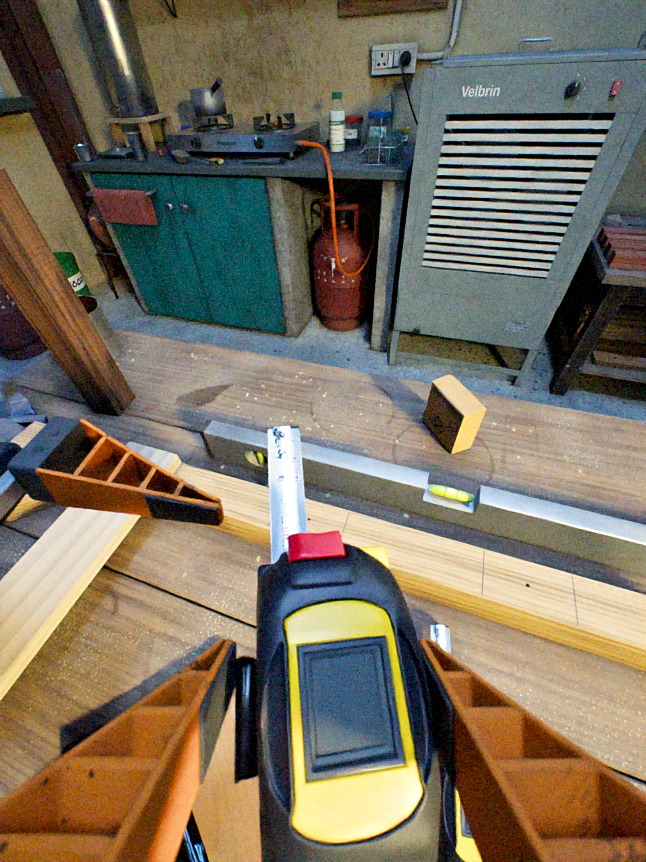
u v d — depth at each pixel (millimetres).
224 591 351
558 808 59
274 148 1456
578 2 1207
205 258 1814
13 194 350
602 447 451
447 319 1529
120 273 2681
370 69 1499
